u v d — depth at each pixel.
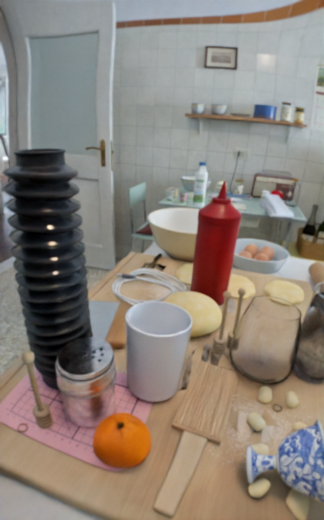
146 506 0.242
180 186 2.388
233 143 2.145
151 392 0.346
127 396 0.364
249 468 0.251
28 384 0.368
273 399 0.373
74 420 0.313
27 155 0.249
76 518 0.245
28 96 2.115
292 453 0.240
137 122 2.279
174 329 0.393
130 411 0.344
